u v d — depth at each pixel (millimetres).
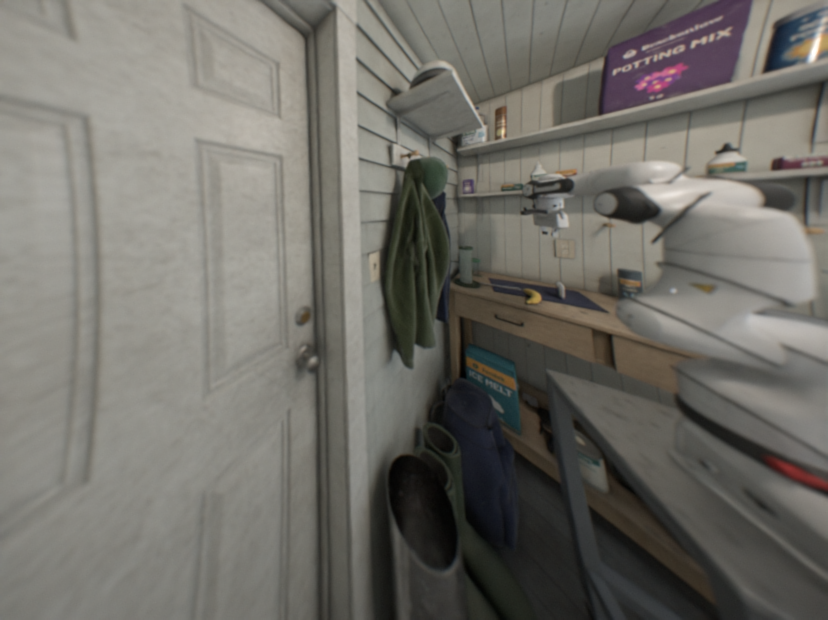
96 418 351
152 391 392
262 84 549
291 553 620
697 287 506
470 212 1552
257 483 542
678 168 594
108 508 369
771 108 909
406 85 936
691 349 508
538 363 1332
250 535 535
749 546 462
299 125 635
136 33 381
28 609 335
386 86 807
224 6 485
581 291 1160
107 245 349
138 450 385
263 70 552
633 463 539
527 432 1099
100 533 367
